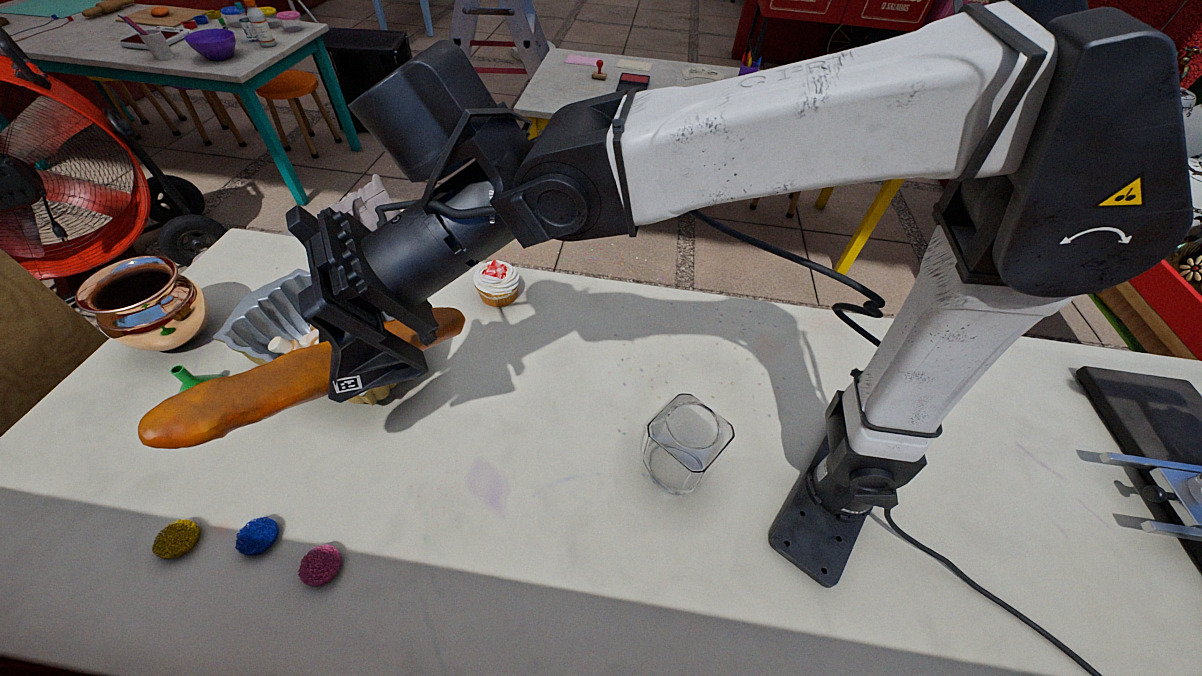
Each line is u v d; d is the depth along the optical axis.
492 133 0.268
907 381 0.324
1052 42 0.169
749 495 0.516
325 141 2.444
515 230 0.275
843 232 2.129
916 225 2.195
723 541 0.482
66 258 1.625
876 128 0.207
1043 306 0.246
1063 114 0.171
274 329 0.597
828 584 0.446
